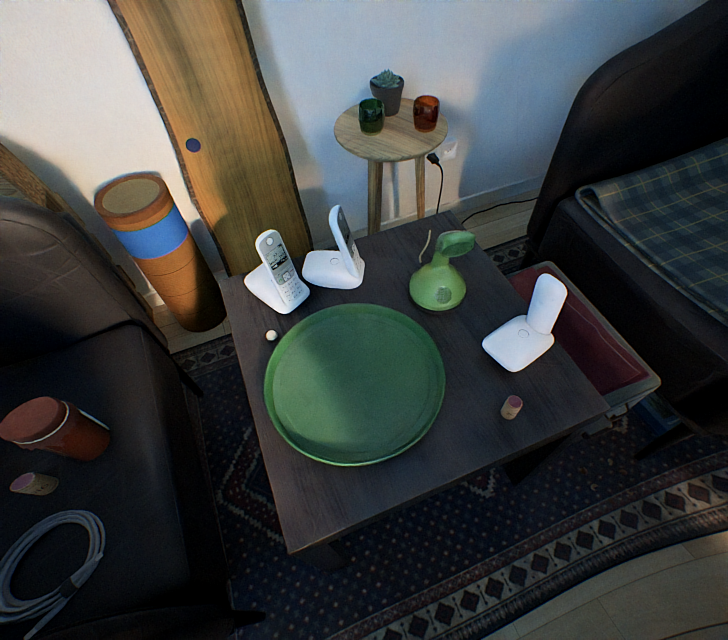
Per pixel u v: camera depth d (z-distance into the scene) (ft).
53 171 3.244
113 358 2.515
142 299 4.328
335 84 3.514
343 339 2.431
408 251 2.855
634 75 2.672
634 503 3.227
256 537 3.185
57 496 2.068
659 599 2.926
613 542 3.080
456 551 3.079
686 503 3.230
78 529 1.969
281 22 3.034
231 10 2.689
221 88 2.932
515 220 5.195
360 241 2.931
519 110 4.475
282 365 2.344
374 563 3.055
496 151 4.812
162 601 1.829
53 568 1.895
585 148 2.992
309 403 2.200
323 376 2.292
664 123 3.095
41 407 1.886
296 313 2.575
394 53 3.501
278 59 3.200
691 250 2.775
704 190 3.126
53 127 3.055
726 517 3.197
